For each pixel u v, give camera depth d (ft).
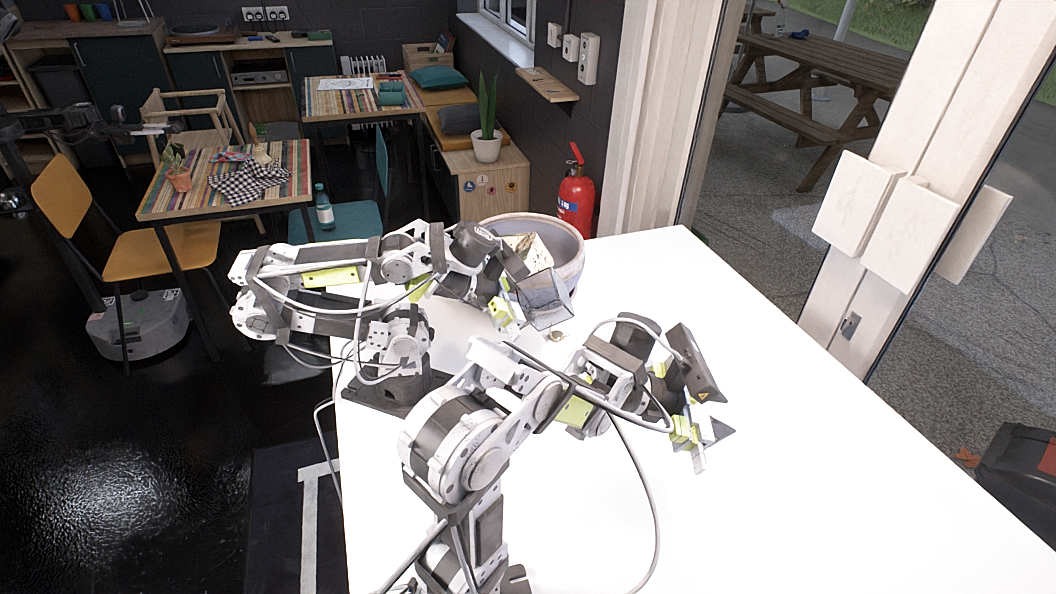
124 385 7.266
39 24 11.523
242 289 2.769
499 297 3.044
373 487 2.842
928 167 3.342
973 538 2.680
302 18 13.320
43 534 5.593
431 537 1.502
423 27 14.285
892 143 3.535
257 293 2.635
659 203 6.375
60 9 11.819
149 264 6.981
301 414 6.927
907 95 3.389
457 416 1.494
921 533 2.695
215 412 6.926
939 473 2.980
